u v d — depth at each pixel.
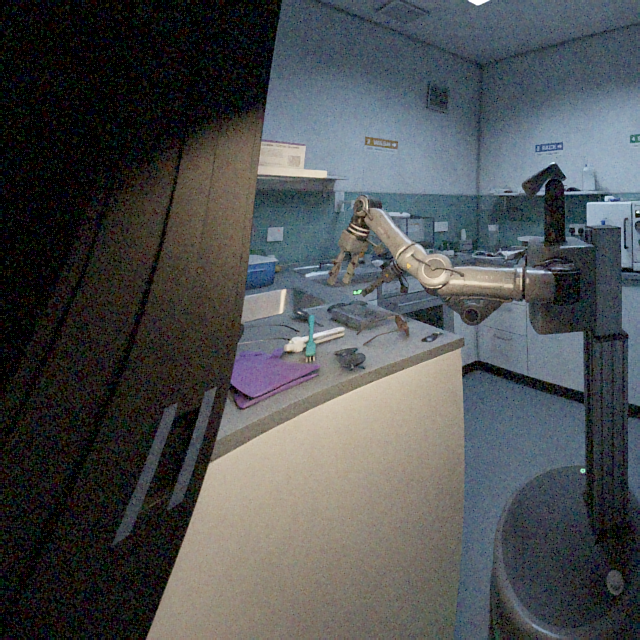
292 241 2.090
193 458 0.481
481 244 3.517
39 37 0.755
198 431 0.483
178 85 0.484
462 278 0.881
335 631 0.718
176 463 0.485
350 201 2.233
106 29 0.805
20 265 0.837
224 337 0.504
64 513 0.415
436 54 3.286
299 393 0.690
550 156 3.228
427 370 0.935
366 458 0.763
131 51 0.460
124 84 0.453
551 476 1.230
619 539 0.990
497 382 2.456
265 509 0.625
